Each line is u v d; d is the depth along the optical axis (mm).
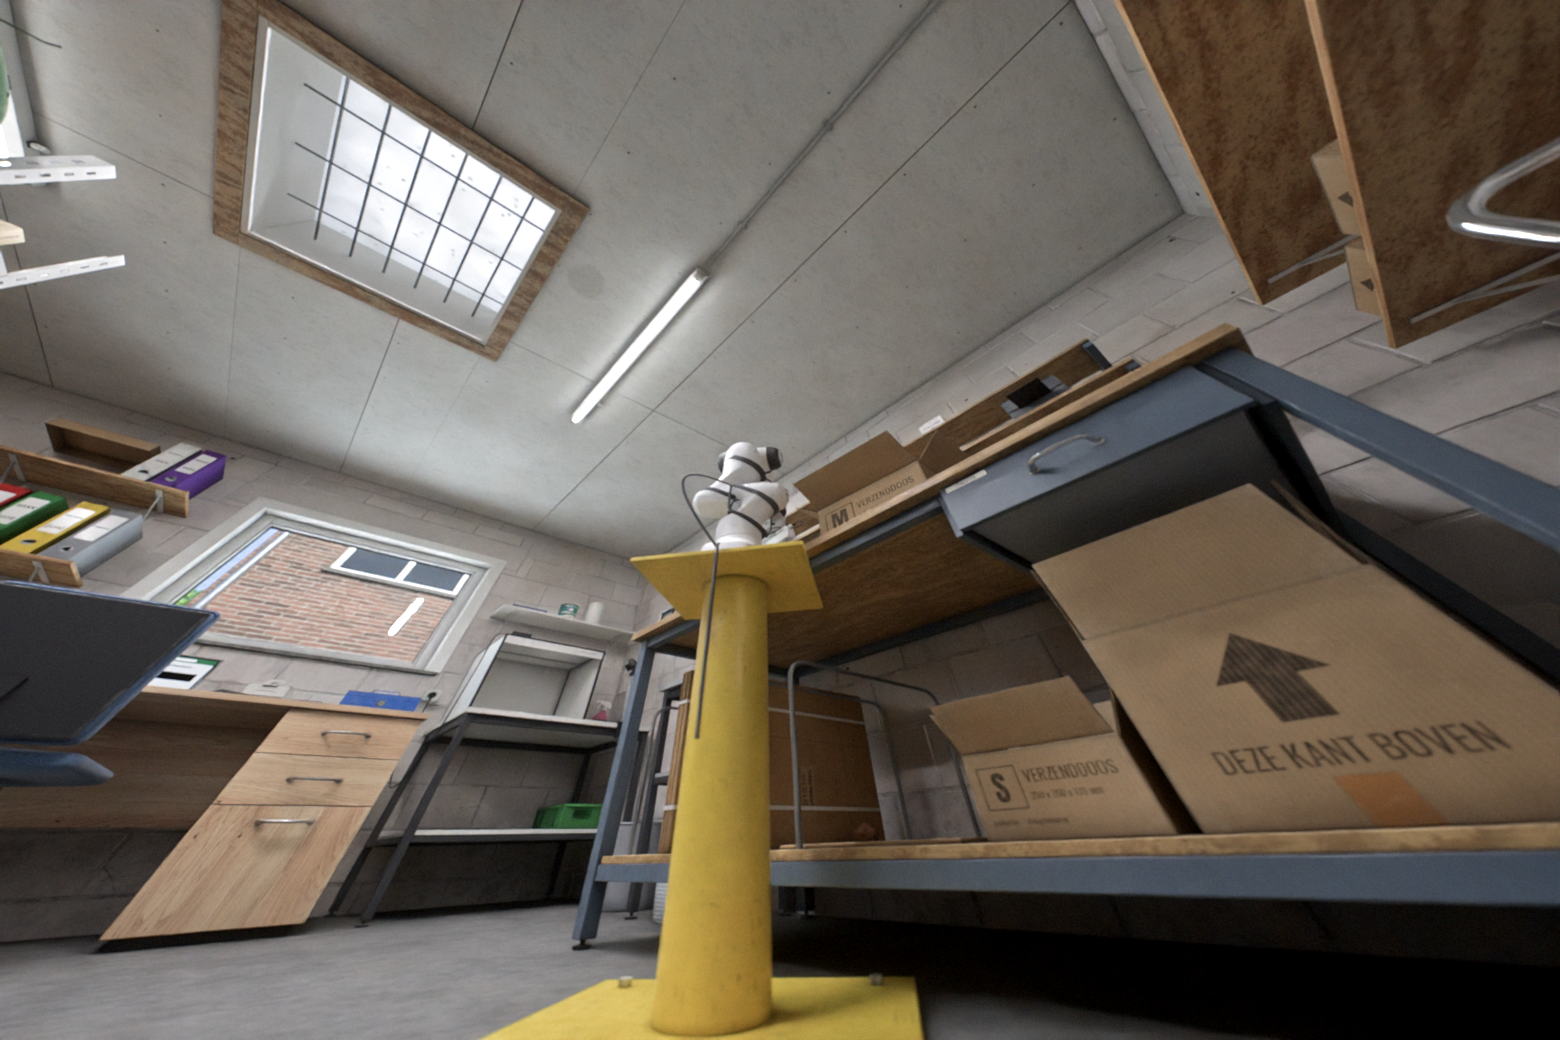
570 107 1544
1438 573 838
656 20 1389
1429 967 647
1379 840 383
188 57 1422
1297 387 606
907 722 1480
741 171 1704
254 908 1316
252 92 1483
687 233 1869
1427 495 947
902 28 1418
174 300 2028
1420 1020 473
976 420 1833
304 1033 553
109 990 790
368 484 3027
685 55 1451
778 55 1458
